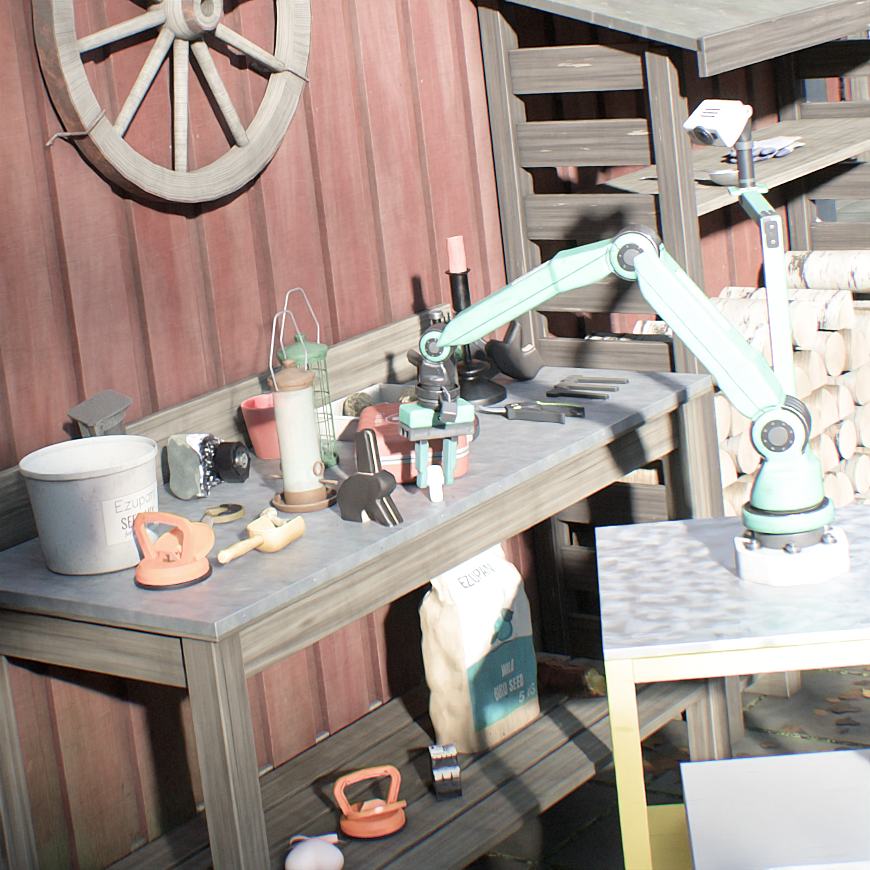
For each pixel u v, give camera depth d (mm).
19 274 3614
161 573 3258
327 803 3874
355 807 3770
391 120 4366
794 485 3324
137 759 3842
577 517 4693
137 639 3233
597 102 4974
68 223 3696
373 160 4328
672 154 4345
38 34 3592
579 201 4527
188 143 3937
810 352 4876
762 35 4381
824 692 4761
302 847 3587
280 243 4115
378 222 4352
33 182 3635
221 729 3136
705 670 3145
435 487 3529
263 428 3903
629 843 3203
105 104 3786
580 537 4785
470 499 3546
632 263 3340
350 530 3438
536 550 4756
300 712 4180
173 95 3915
